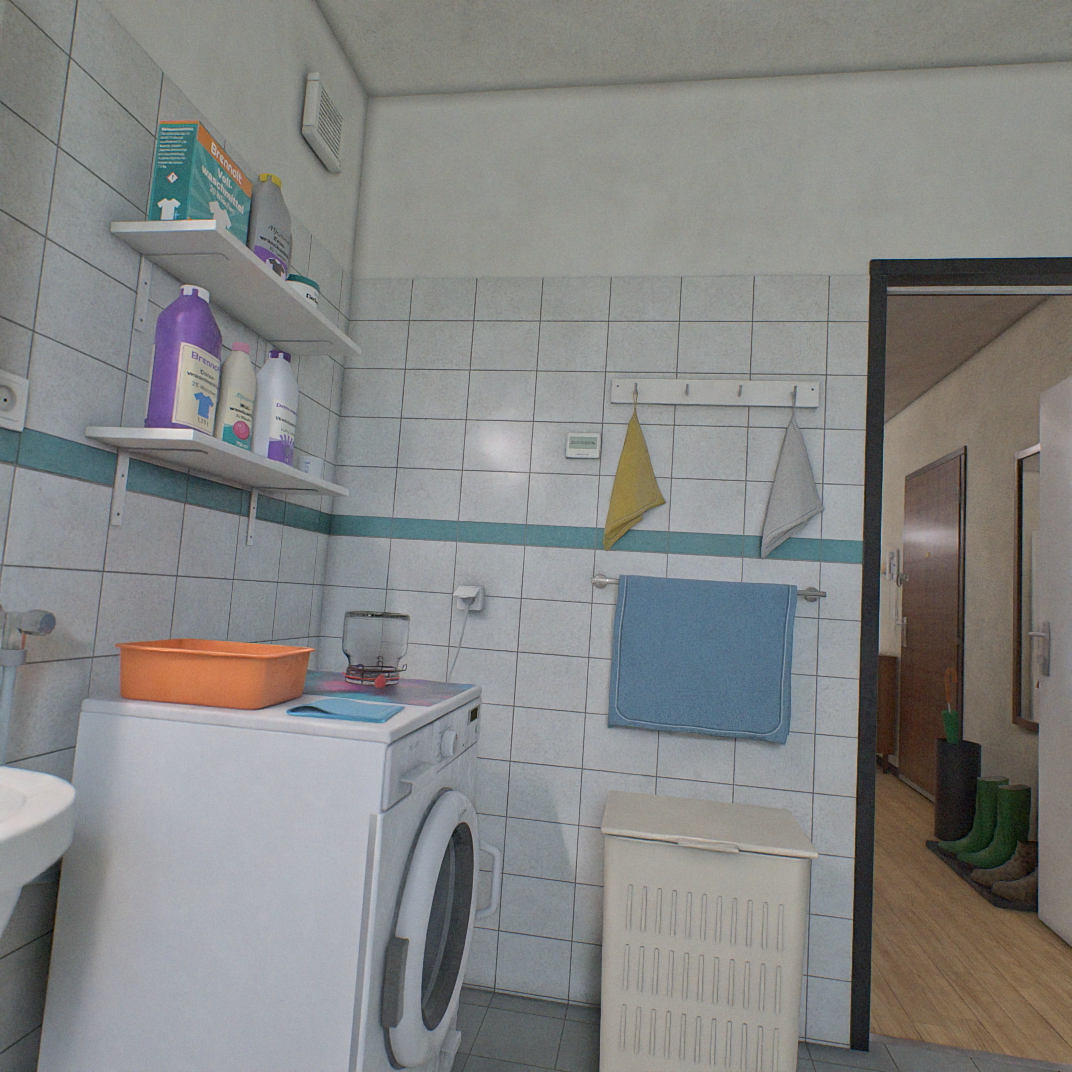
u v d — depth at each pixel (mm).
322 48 1957
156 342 1257
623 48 1995
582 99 2150
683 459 1989
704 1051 1440
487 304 2126
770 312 1990
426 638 2055
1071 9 1775
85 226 1185
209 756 1123
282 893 1083
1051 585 2672
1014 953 2366
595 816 1932
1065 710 2535
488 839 1972
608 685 1961
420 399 2130
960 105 1971
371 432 2144
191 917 1102
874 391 1921
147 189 1321
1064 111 1926
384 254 2204
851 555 1894
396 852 1140
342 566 2117
